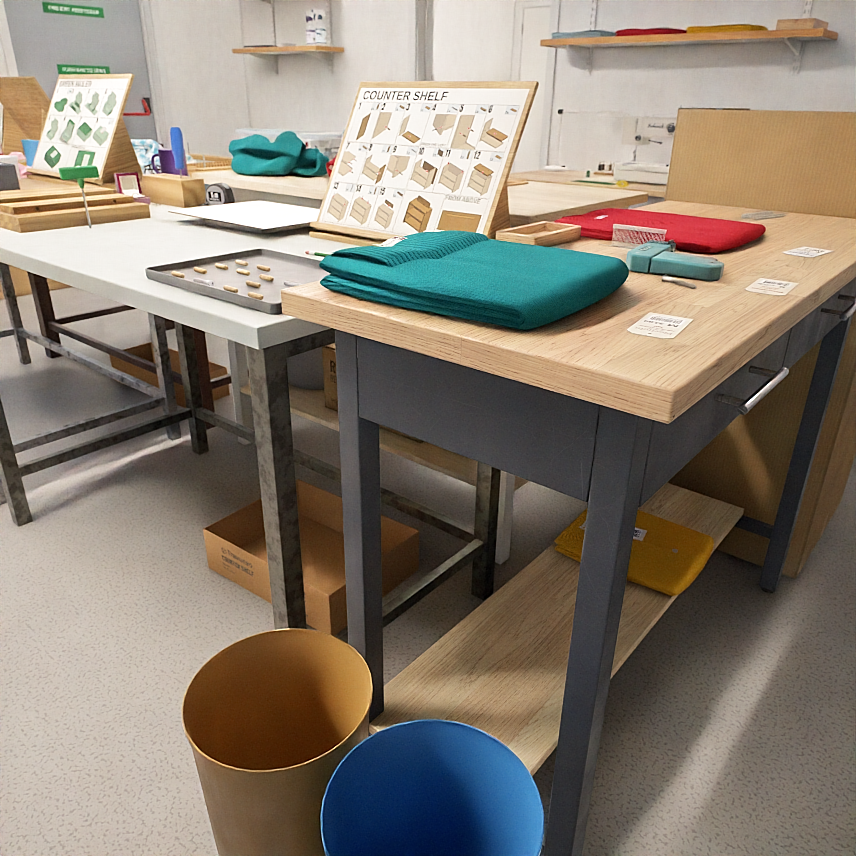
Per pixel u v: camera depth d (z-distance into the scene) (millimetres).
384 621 1430
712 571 1859
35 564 1843
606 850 1163
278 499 1088
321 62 5049
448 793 912
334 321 822
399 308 795
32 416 2683
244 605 1707
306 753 1105
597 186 3369
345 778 822
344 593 1602
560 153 4122
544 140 4147
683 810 1230
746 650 1592
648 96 3711
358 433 931
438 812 927
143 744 1338
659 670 1532
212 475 2288
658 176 3395
